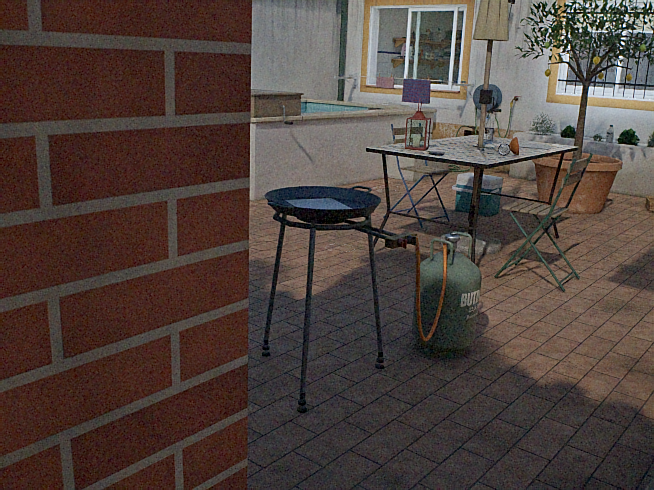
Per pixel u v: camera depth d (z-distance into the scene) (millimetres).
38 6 466
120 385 591
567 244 5148
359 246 4843
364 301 3724
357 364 2937
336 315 3500
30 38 466
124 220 560
